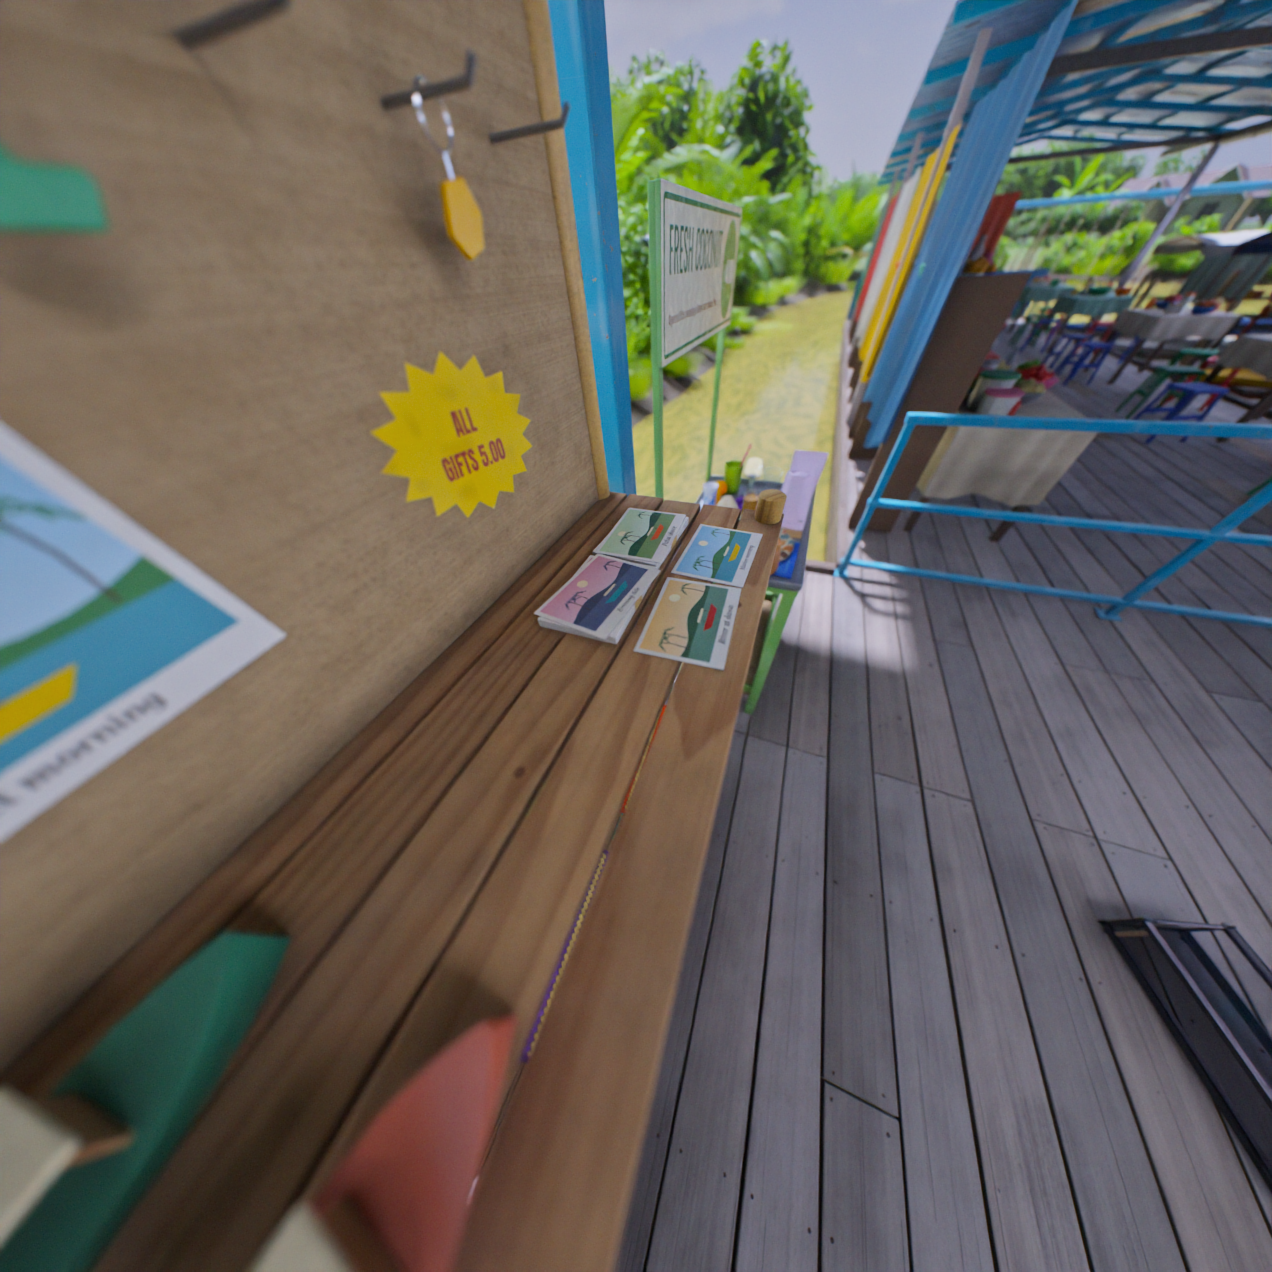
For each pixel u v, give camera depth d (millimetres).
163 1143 167
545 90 356
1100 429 1611
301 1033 203
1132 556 2534
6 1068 199
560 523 553
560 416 494
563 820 273
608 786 290
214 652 230
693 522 587
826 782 1536
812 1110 945
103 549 185
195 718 230
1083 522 1860
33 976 199
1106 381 5507
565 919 232
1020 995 1080
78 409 171
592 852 258
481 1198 166
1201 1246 814
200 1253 160
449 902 241
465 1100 158
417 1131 155
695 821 270
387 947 226
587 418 556
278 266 219
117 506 186
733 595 451
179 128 180
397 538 321
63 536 175
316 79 218
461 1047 166
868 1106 948
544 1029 200
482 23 296
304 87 214
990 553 2622
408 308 289
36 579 171
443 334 319
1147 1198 855
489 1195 166
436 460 338
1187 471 3378
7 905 186
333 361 252
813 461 1417
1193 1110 937
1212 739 1608
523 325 399
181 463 202
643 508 625
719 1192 870
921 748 1611
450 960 221
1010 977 1106
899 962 1132
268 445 232
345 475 273
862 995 1084
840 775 1536
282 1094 189
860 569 2548
